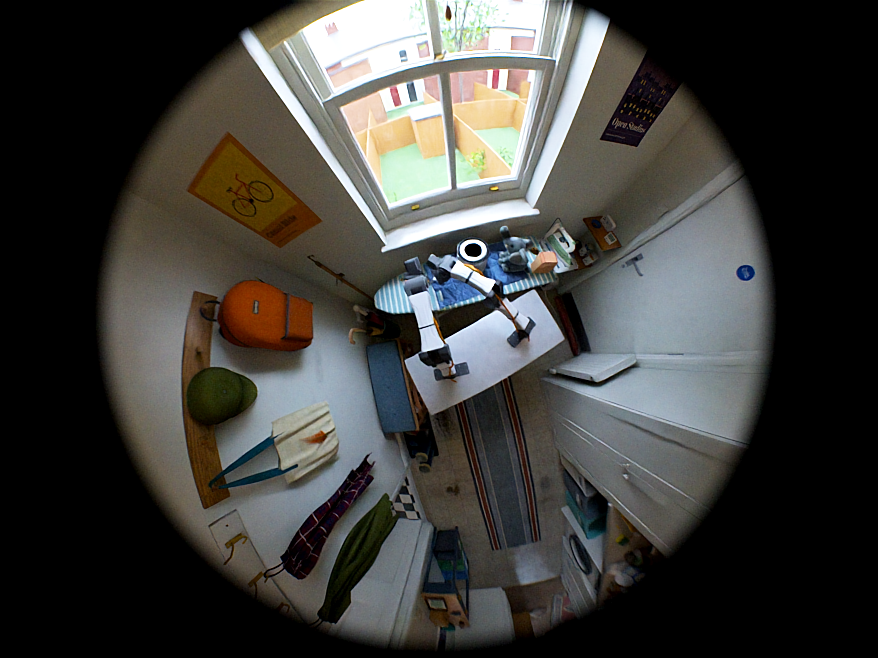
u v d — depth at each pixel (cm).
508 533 106.5
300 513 35.6
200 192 20.8
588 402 79.0
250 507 21.9
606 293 100.3
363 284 117.8
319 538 30.5
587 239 104.6
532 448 133.5
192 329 26.3
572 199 68.0
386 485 97.0
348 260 85.8
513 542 100.8
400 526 118.4
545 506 110.0
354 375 117.1
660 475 24.6
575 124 30.3
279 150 25.6
